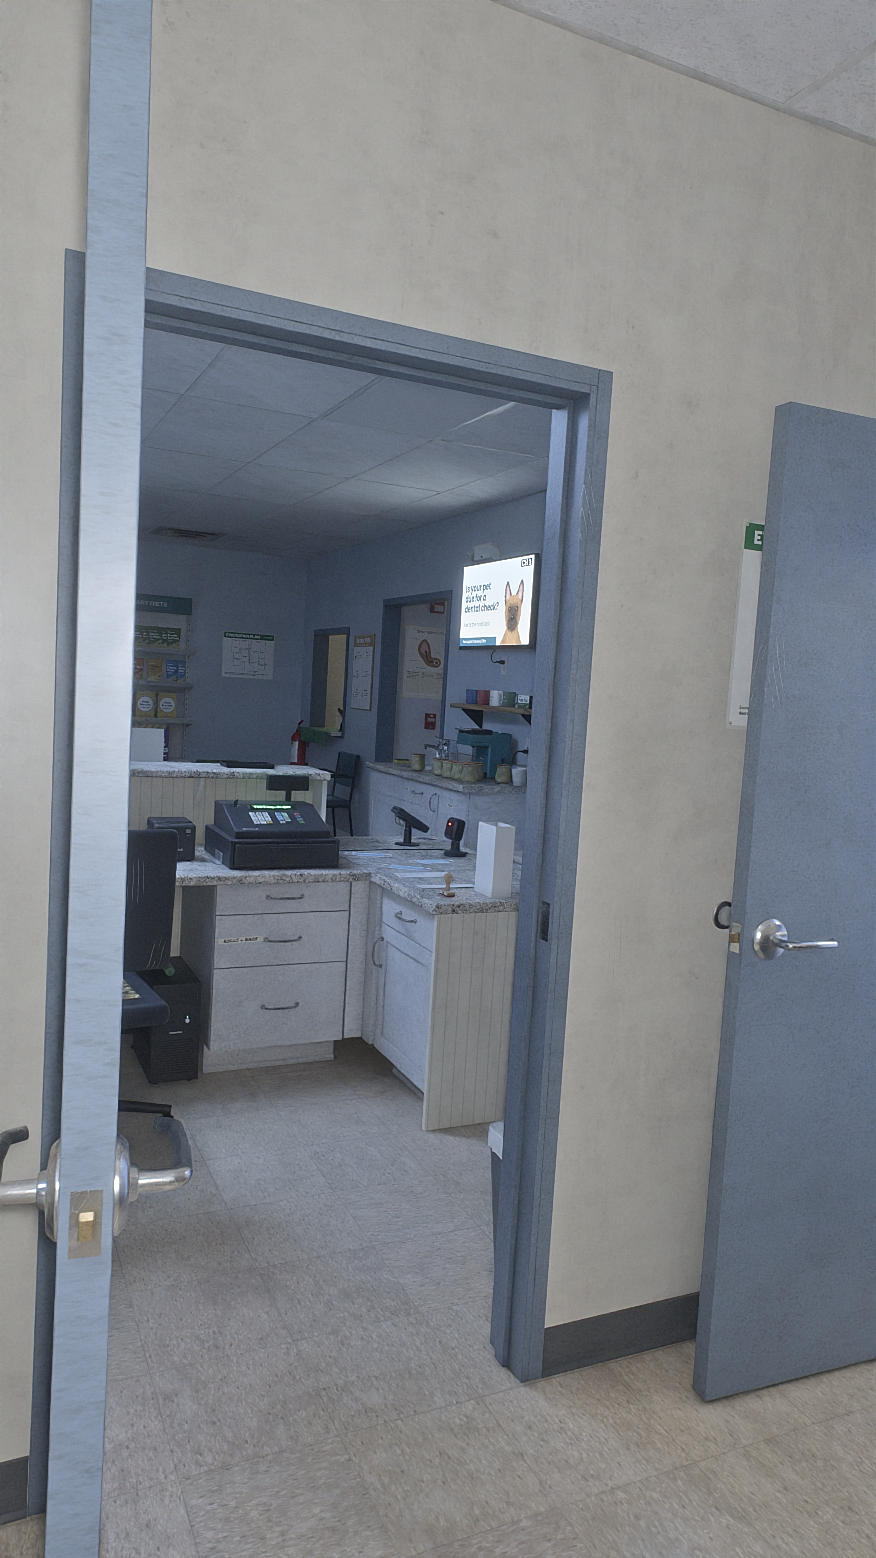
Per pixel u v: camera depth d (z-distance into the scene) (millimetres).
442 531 7557
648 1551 1799
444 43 1846
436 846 4546
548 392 2038
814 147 2208
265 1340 2297
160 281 1675
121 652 836
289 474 6235
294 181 1760
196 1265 2569
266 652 10361
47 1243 1758
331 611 9757
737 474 2214
